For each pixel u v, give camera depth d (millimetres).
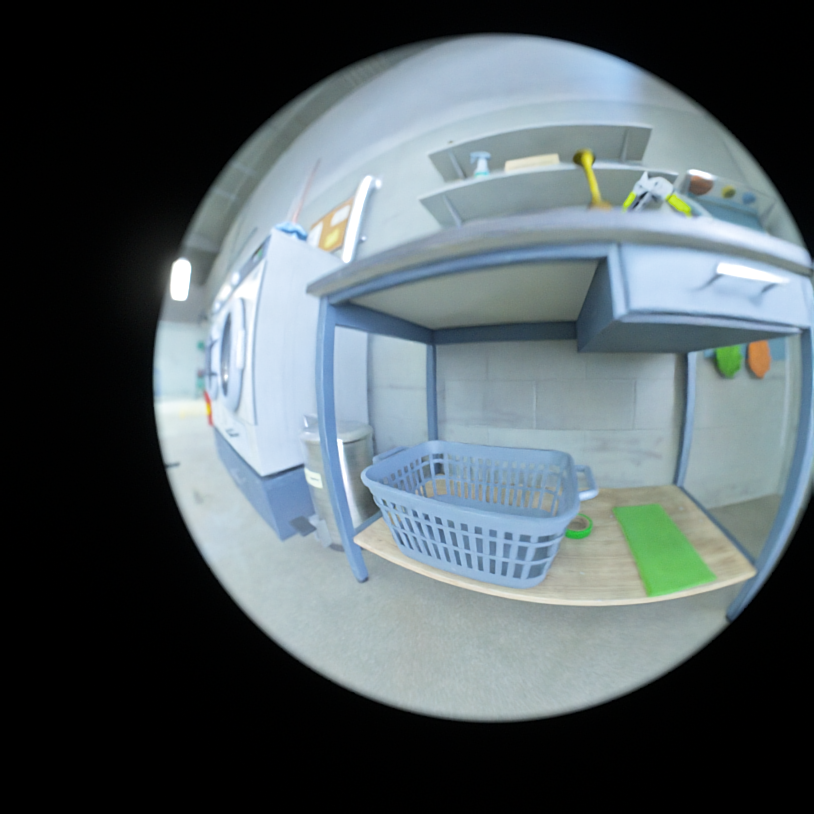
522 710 133
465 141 701
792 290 158
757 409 583
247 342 496
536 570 393
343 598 366
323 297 432
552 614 383
